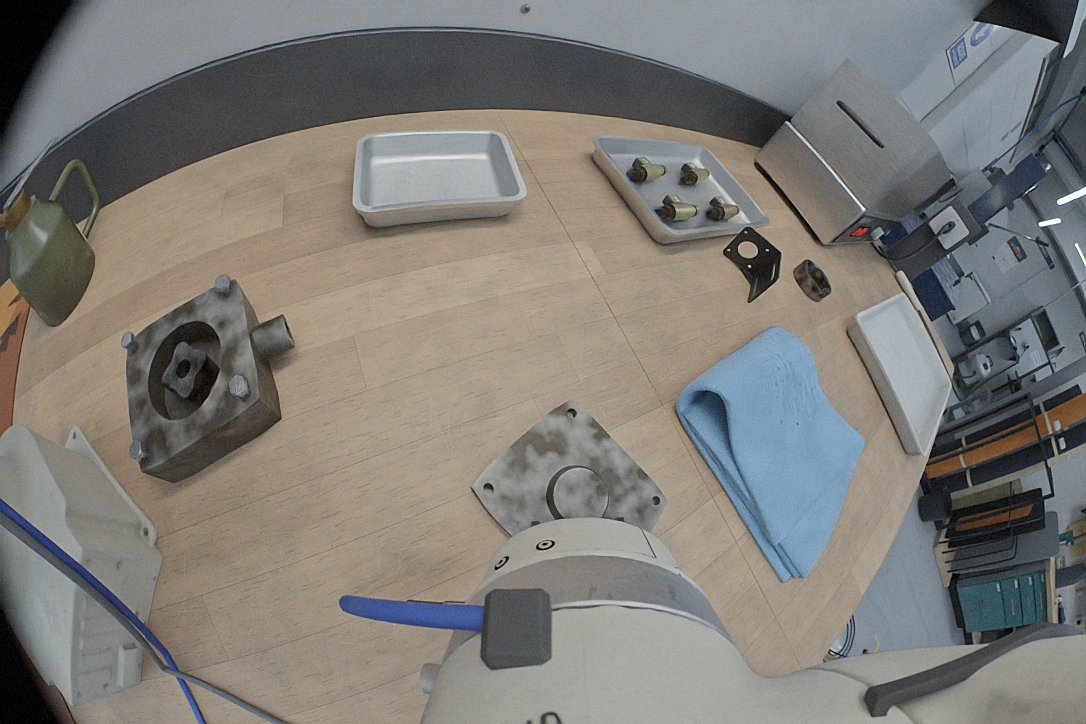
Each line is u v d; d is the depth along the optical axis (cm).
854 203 47.0
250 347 13.7
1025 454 146.3
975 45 51.5
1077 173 178.0
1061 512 140.1
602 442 23.8
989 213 122.7
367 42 19.7
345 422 17.8
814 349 40.9
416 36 22.0
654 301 32.2
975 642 165.1
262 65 14.5
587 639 5.3
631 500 22.9
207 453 11.8
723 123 55.1
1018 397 171.2
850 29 38.6
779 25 36.5
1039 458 136.0
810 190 52.0
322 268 20.3
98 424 7.4
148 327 10.0
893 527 35.3
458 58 26.7
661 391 28.4
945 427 229.6
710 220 42.0
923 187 48.0
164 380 10.1
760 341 31.8
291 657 10.8
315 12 14.0
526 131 35.7
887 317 58.2
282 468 15.0
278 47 14.2
